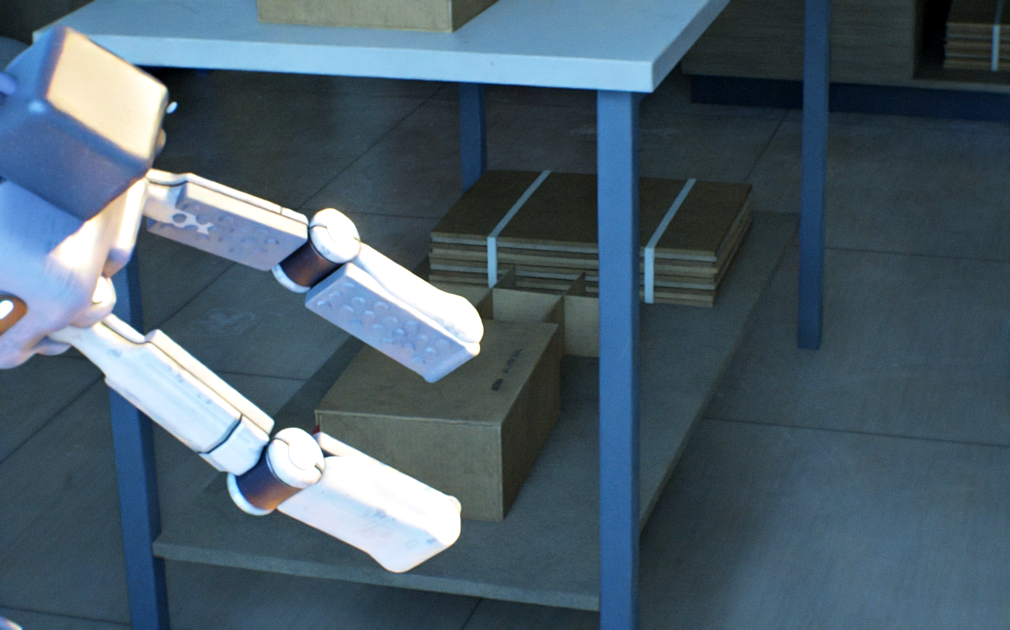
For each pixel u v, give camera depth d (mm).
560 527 2541
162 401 424
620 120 2186
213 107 5029
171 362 421
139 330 2454
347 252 465
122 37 2266
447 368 483
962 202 4279
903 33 4703
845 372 3509
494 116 4902
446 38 2219
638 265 2264
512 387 2610
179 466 3241
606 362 2282
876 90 4833
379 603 2840
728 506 3076
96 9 2381
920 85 4752
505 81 2163
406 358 483
